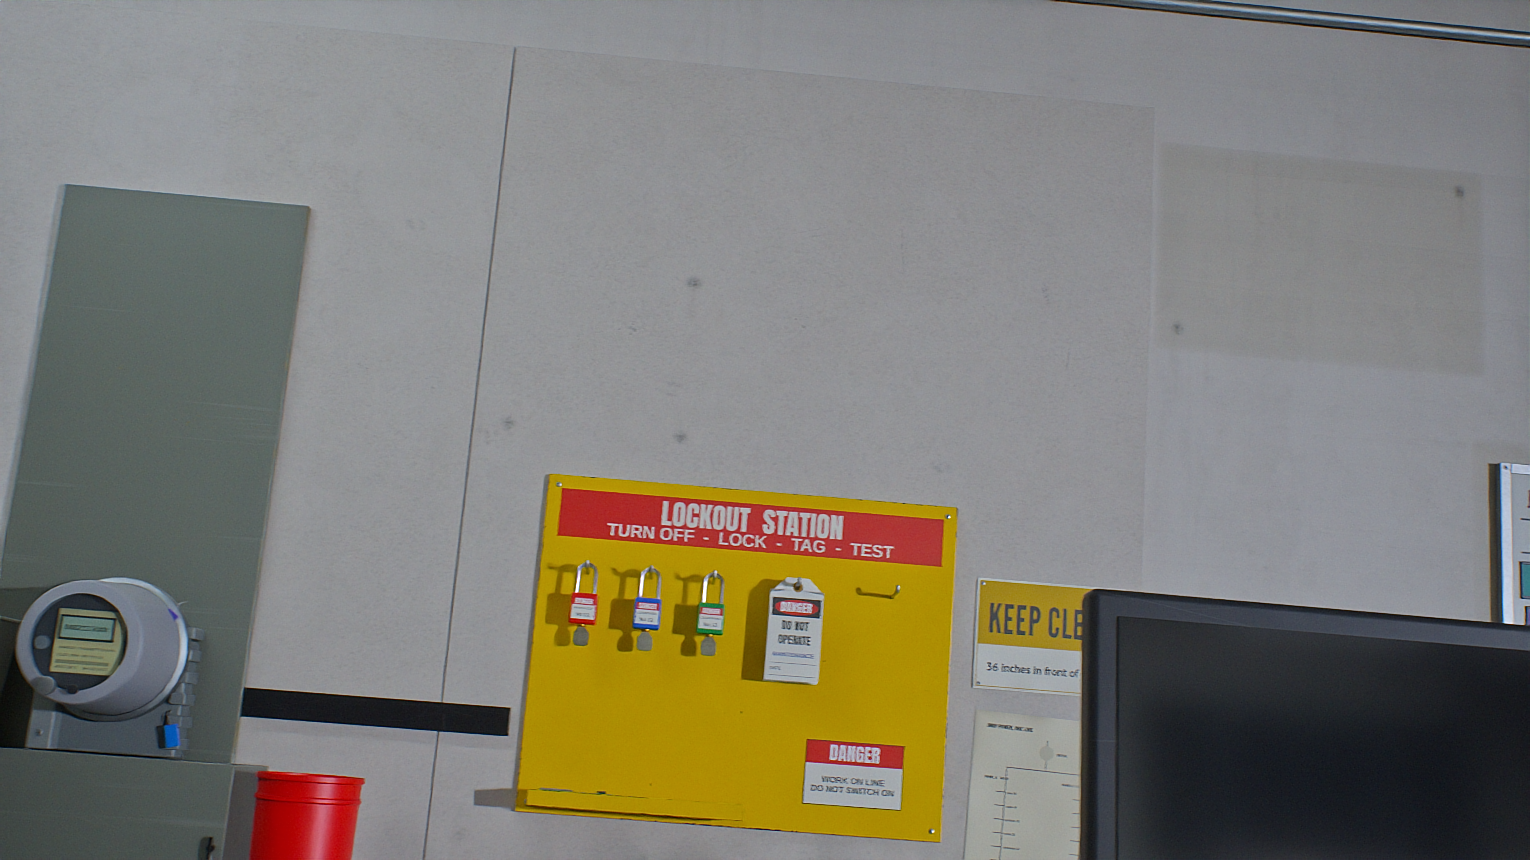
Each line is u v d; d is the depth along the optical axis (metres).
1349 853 0.771
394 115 2.468
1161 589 2.422
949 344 2.454
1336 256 2.544
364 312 2.406
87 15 2.468
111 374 2.349
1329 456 2.479
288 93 2.464
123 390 2.346
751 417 2.412
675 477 2.387
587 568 2.297
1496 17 2.643
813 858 2.293
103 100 2.443
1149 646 0.789
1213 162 2.561
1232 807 0.771
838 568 2.367
